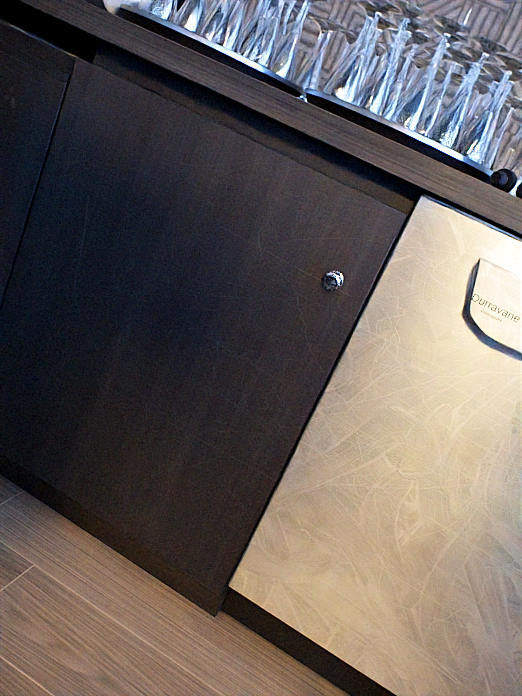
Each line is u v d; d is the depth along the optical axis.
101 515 1.205
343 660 1.092
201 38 1.035
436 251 0.926
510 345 0.883
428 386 0.963
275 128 1.019
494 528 0.969
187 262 1.057
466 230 0.908
